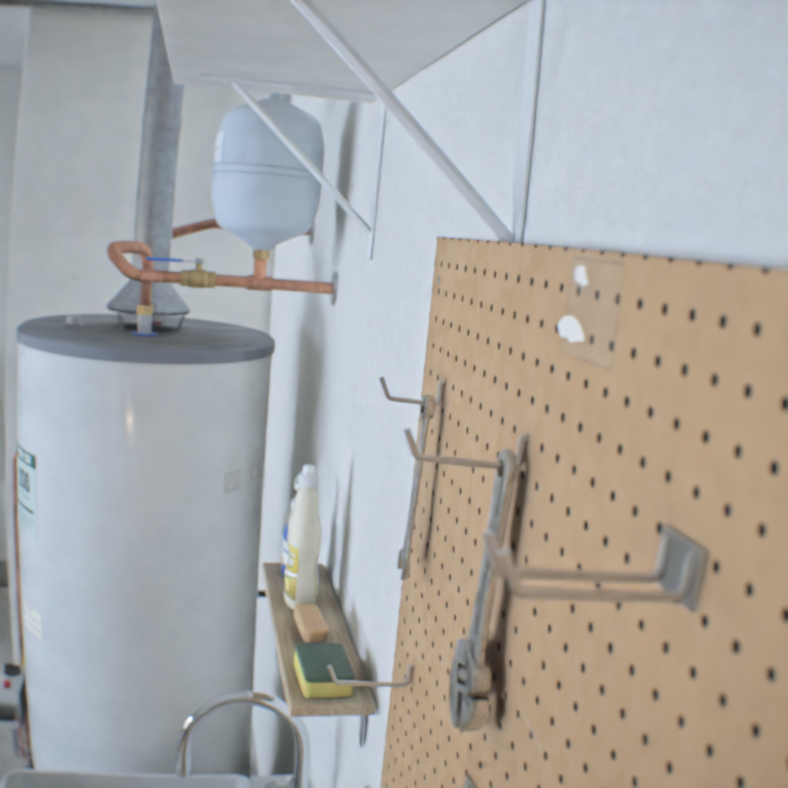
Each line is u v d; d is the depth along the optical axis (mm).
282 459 2315
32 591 1642
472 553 665
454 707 601
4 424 4031
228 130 1423
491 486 632
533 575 369
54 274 2744
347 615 1296
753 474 329
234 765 1816
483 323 669
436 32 807
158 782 1565
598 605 454
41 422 1552
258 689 2799
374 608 1114
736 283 347
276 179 1417
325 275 1705
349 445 1348
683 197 437
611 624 437
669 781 366
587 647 462
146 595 1586
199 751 1712
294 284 1544
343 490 1380
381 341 1157
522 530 568
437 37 827
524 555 561
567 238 583
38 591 1625
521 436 567
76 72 2630
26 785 1506
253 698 1268
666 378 401
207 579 1650
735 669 329
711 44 409
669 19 450
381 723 1042
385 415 1109
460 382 719
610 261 463
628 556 426
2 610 3908
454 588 704
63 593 1587
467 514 682
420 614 800
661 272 409
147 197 1663
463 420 706
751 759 310
